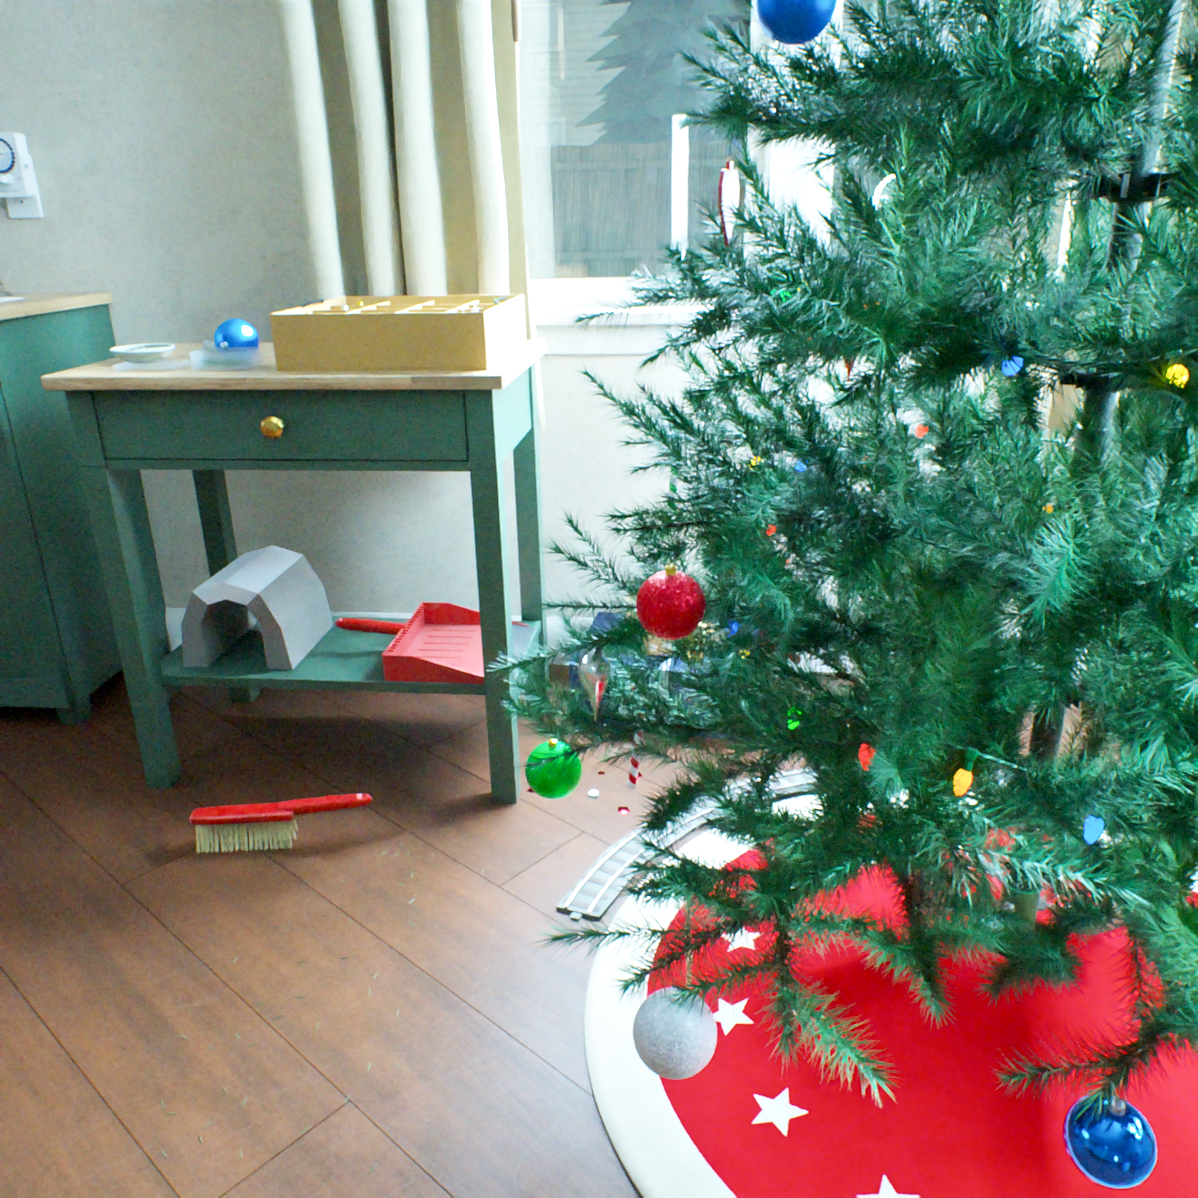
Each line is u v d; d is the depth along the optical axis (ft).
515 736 5.441
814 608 3.230
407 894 4.797
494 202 5.645
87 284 6.623
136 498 7.021
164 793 5.689
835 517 2.769
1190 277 1.892
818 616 3.215
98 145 6.294
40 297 6.248
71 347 6.274
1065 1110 3.299
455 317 4.658
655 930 2.609
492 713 5.325
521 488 5.978
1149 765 2.201
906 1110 3.498
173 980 4.286
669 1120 3.552
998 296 2.710
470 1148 3.484
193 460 5.001
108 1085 3.771
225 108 6.132
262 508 7.069
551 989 4.191
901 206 2.151
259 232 6.380
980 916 2.477
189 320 6.636
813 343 2.219
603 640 2.970
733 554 2.378
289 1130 3.568
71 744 6.247
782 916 2.575
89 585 6.507
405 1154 3.467
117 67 6.115
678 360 3.681
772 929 2.485
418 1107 3.649
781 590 2.268
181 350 5.700
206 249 6.455
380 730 6.336
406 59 5.423
